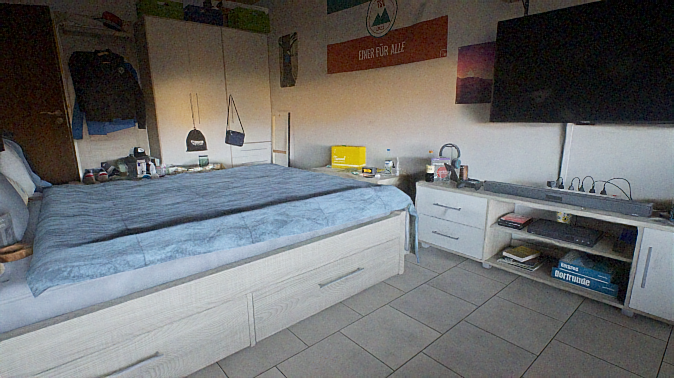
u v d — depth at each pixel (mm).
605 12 1807
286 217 1519
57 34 3489
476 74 2489
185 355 1304
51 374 1034
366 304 1825
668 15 1633
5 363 958
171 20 3737
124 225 1402
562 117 2028
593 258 1906
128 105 3790
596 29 1846
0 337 962
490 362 1393
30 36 3077
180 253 1205
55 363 1035
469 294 1910
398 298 1879
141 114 3964
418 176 3022
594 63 1874
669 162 1789
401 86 3012
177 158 4004
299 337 1564
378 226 1932
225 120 4307
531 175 2312
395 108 3100
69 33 3527
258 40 4424
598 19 1833
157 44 3686
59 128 3281
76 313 1074
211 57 4074
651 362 1381
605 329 1591
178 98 3908
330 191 1953
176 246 1209
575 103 1968
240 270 1399
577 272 1827
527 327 1613
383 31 3043
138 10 3859
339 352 1463
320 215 1626
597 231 1882
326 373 1346
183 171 3103
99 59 3574
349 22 3347
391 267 2078
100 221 1438
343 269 1803
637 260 1595
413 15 2809
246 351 1477
